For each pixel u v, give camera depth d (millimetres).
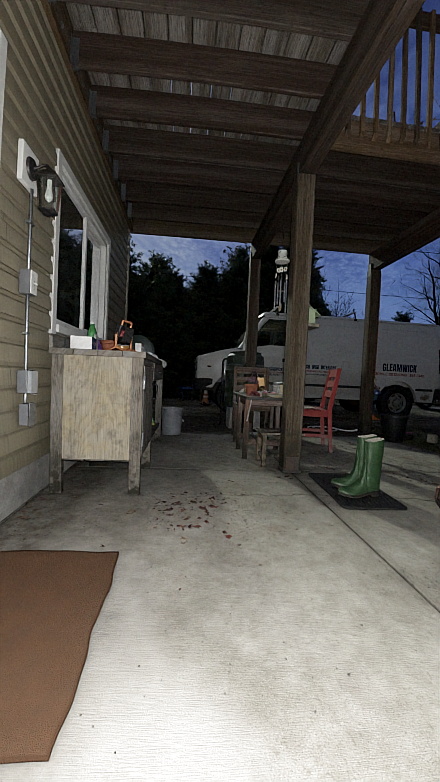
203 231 4487
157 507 1844
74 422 1967
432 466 3064
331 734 672
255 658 863
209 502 1956
